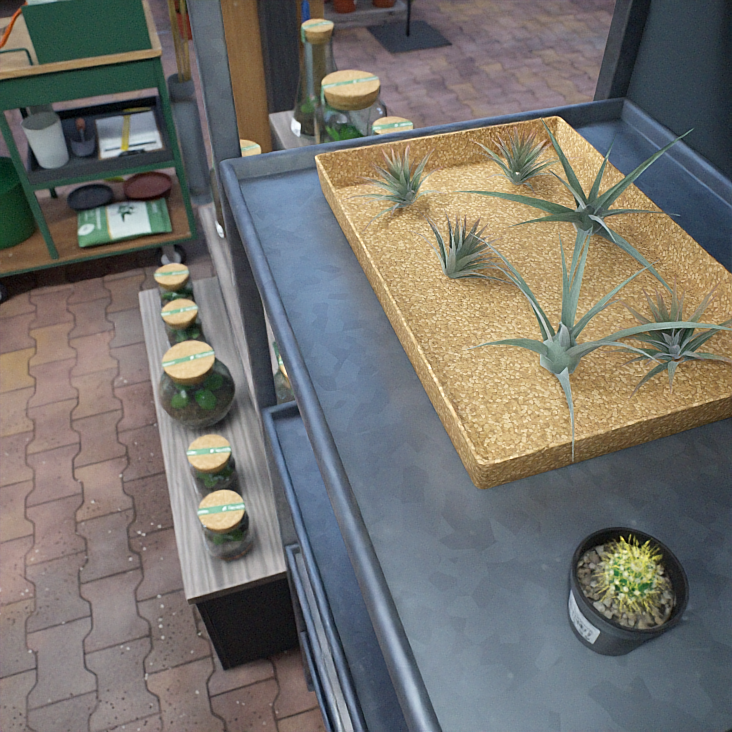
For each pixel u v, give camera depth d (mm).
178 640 1741
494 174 615
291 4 2010
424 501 412
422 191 637
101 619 1777
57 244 2585
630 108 730
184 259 2747
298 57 2127
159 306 1985
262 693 1652
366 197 630
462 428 406
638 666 344
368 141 677
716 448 438
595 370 480
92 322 2559
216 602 1441
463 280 548
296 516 798
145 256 2834
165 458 1615
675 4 643
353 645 713
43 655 1711
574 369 464
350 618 733
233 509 1367
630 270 557
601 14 4731
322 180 617
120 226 2551
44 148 2302
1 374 2377
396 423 453
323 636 1083
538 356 490
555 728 325
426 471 427
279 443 874
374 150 635
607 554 337
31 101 2126
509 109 3729
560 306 527
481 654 349
